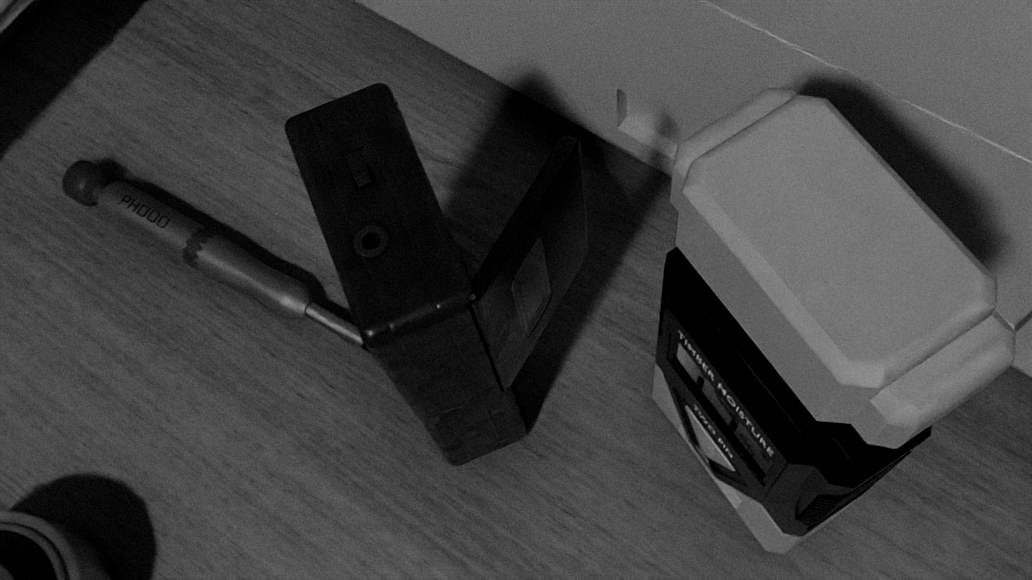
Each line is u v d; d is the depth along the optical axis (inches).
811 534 11.00
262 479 11.85
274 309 12.28
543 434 11.71
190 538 11.68
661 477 11.39
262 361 12.40
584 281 12.35
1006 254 9.40
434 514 11.50
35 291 13.08
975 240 9.52
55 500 12.02
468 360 8.68
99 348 12.69
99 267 13.11
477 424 10.40
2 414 12.49
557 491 11.45
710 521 11.16
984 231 9.31
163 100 13.98
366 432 11.93
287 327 12.53
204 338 12.59
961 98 8.05
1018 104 7.72
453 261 7.77
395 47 13.91
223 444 12.06
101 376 12.55
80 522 11.89
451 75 13.64
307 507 11.67
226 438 12.08
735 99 10.03
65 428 12.34
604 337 12.06
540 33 11.33
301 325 12.52
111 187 12.95
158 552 11.66
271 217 13.12
